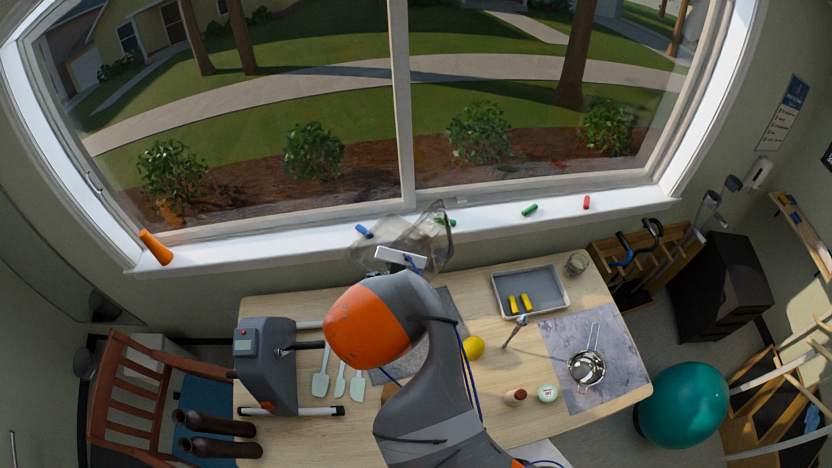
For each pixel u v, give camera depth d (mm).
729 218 1670
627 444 1231
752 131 967
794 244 1247
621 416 1362
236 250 1046
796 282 1210
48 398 749
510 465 281
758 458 675
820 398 626
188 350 1632
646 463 1114
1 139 325
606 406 850
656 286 1804
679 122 1049
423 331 419
